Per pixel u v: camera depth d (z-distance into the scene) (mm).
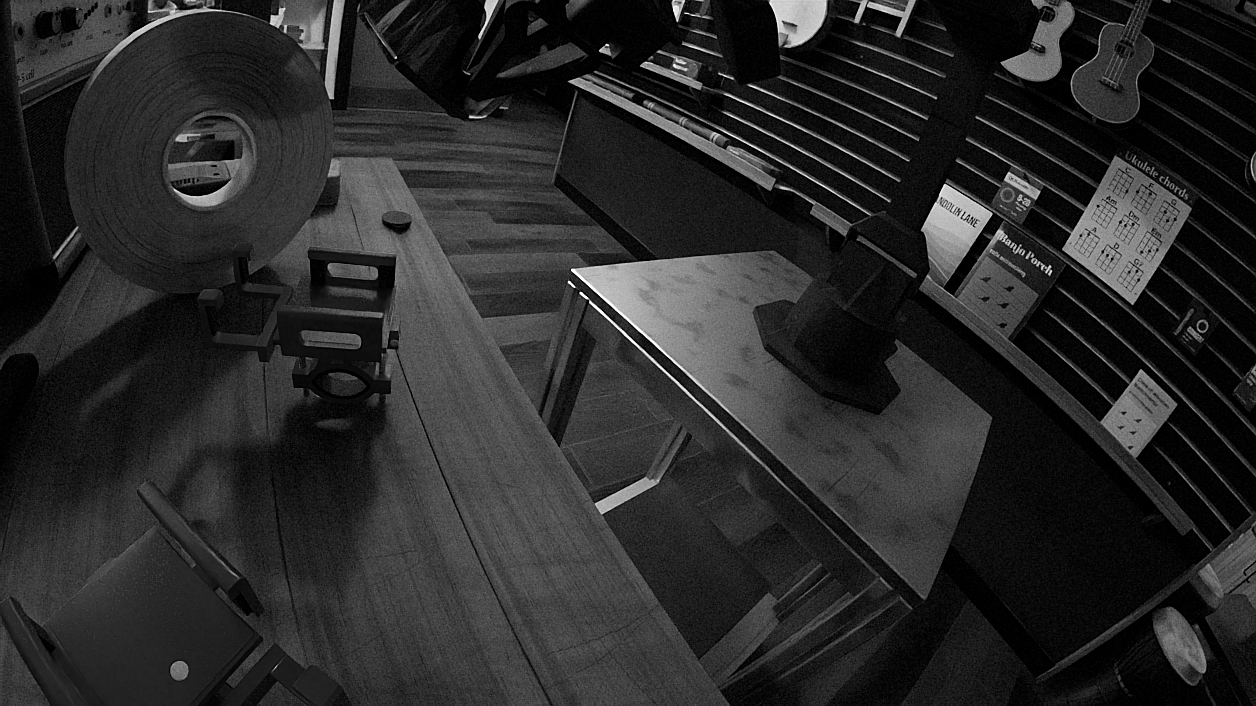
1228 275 614
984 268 1185
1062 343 1041
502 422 356
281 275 408
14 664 108
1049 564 1092
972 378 1300
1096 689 881
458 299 462
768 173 1704
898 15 1217
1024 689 1039
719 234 2107
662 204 2378
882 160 1427
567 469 340
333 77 3249
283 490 253
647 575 851
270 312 365
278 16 1395
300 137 362
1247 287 573
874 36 1337
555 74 217
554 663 230
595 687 225
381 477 286
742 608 843
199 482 233
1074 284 991
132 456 223
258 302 370
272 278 400
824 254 1698
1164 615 755
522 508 303
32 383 201
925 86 1244
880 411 501
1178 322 722
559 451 351
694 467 1475
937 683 1031
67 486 187
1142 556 841
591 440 1439
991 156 1128
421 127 3526
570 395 647
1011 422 1202
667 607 808
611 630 254
